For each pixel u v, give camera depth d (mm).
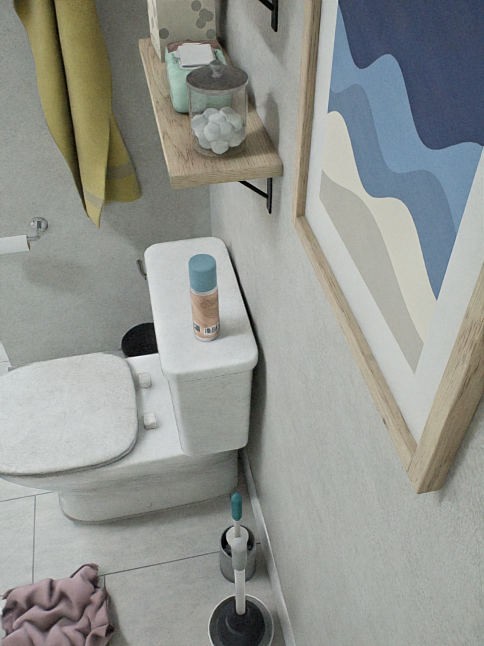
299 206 774
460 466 486
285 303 1035
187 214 1883
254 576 1729
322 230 719
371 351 616
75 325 2107
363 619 846
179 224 1903
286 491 1309
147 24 1469
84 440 1528
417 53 427
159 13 1107
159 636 1614
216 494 1891
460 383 416
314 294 843
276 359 1192
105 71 1415
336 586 979
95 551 1782
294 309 976
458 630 536
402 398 554
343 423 798
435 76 407
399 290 522
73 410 1595
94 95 1426
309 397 966
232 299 1415
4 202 1721
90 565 1714
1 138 1589
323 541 1023
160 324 1359
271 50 869
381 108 501
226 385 1339
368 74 516
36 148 1629
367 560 783
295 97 786
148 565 1752
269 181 992
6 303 1975
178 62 1027
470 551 490
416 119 444
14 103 1533
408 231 487
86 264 1935
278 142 912
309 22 614
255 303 1334
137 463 1538
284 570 1512
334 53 588
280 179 935
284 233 964
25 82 1503
